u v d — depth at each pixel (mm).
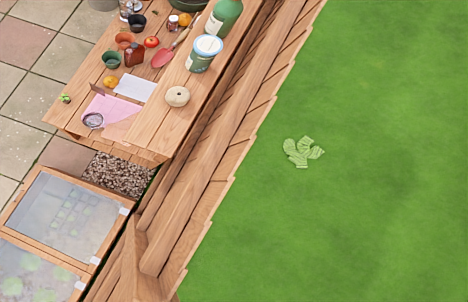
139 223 1232
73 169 2294
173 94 1038
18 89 2466
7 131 2373
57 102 1514
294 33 736
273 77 693
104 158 2320
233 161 605
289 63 629
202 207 626
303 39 643
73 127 1480
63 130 1700
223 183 591
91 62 1571
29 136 2362
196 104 1103
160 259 648
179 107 1100
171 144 1065
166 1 1665
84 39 2581
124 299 569
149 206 1249
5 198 2241
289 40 740
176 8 1630
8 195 2247
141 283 567
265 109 604
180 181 1138
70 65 2519
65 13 2648
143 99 1515
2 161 2313
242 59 1420
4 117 2403
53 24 2620
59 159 2314
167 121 1086
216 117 1170
